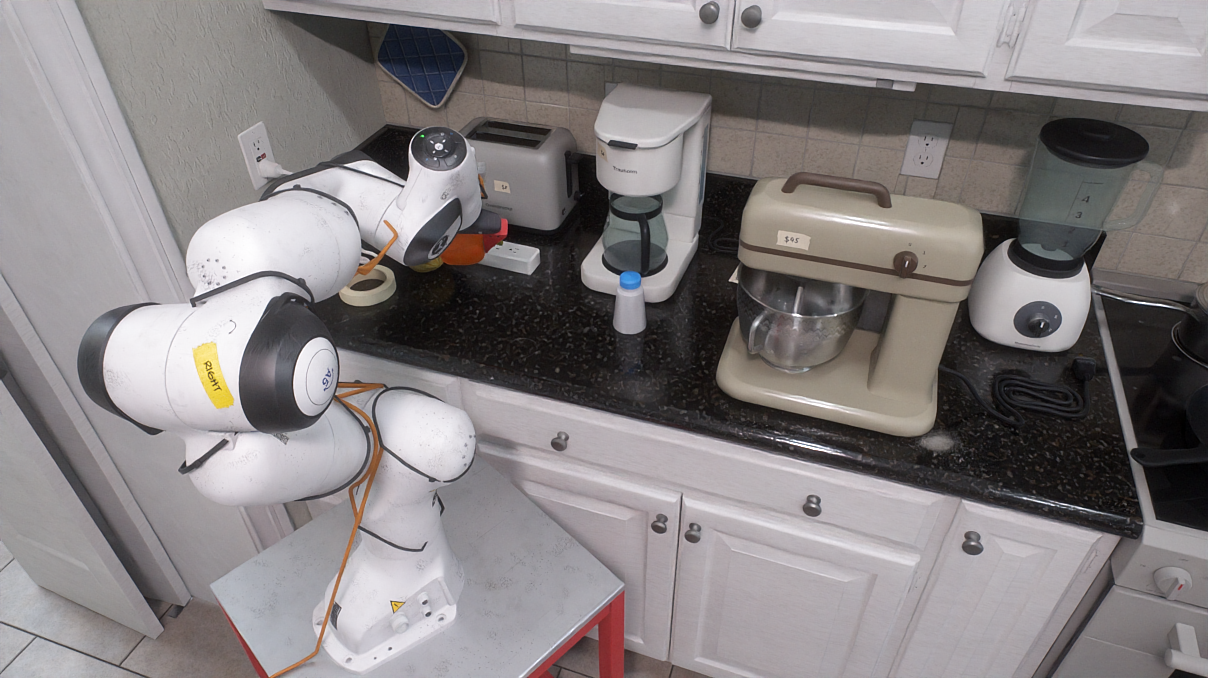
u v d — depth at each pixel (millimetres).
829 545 1354
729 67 1267
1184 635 1149
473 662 1111
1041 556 1219
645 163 1354
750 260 1183
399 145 1921
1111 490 1147
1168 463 1115
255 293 689
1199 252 1477
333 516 1311
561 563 1236
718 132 1646
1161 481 1157
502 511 1315
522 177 1617
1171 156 1397
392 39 1728
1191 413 1232
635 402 1298
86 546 1734
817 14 1148
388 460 944
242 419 653
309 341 663
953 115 1473
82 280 1356
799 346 1203
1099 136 1198
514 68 1714
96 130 1188
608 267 1528
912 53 1132
